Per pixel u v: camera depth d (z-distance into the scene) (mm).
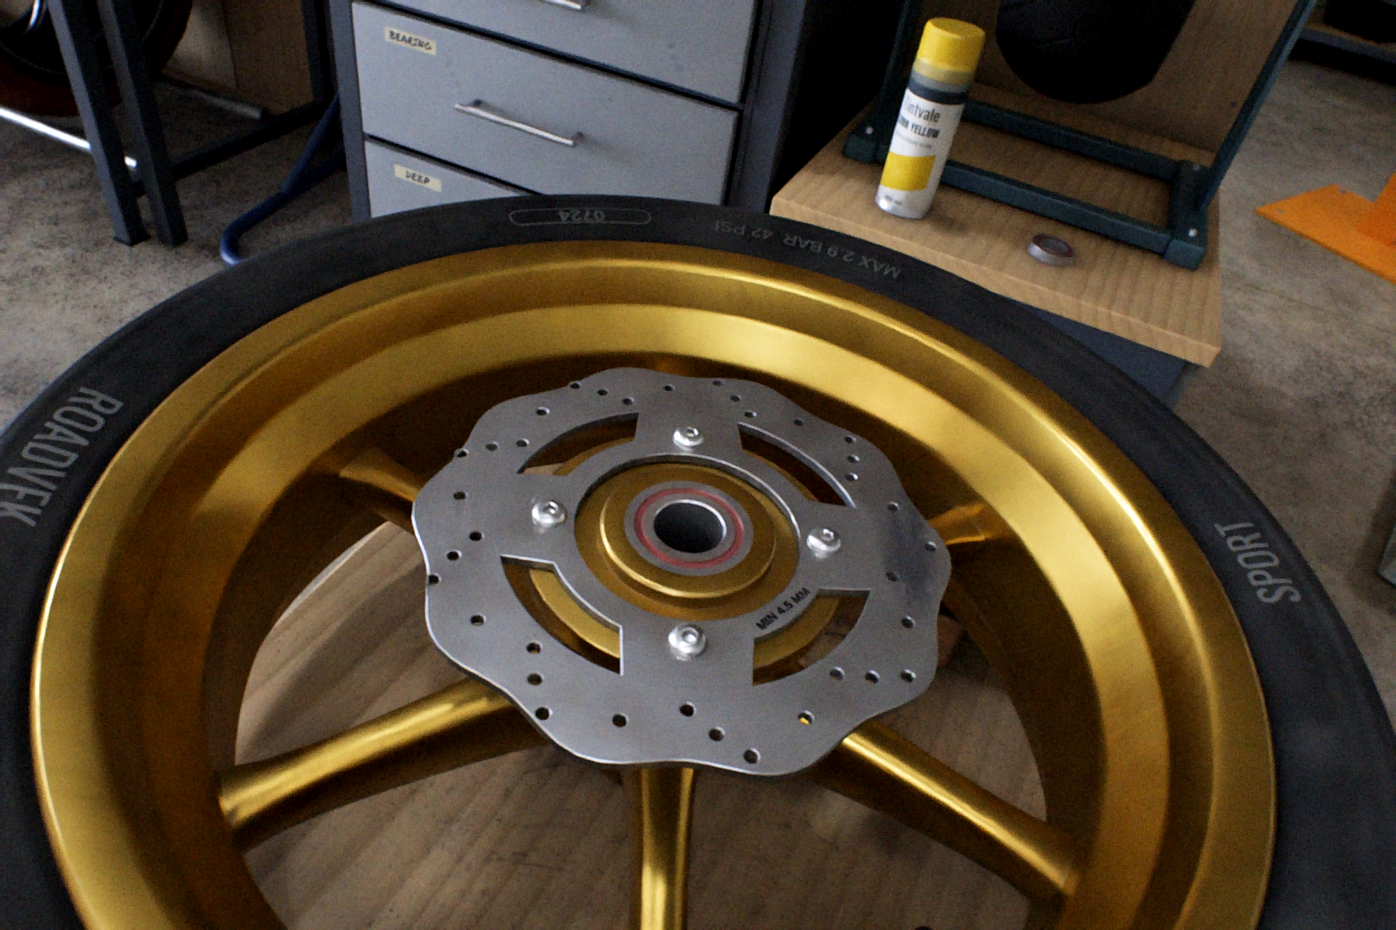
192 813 297
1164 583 392
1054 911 337
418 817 485
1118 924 302
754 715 309
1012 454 481
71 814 253
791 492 394
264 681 533
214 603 371
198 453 382
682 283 534
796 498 391
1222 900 279
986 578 495
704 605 346
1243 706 337
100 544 326
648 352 542
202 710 337
